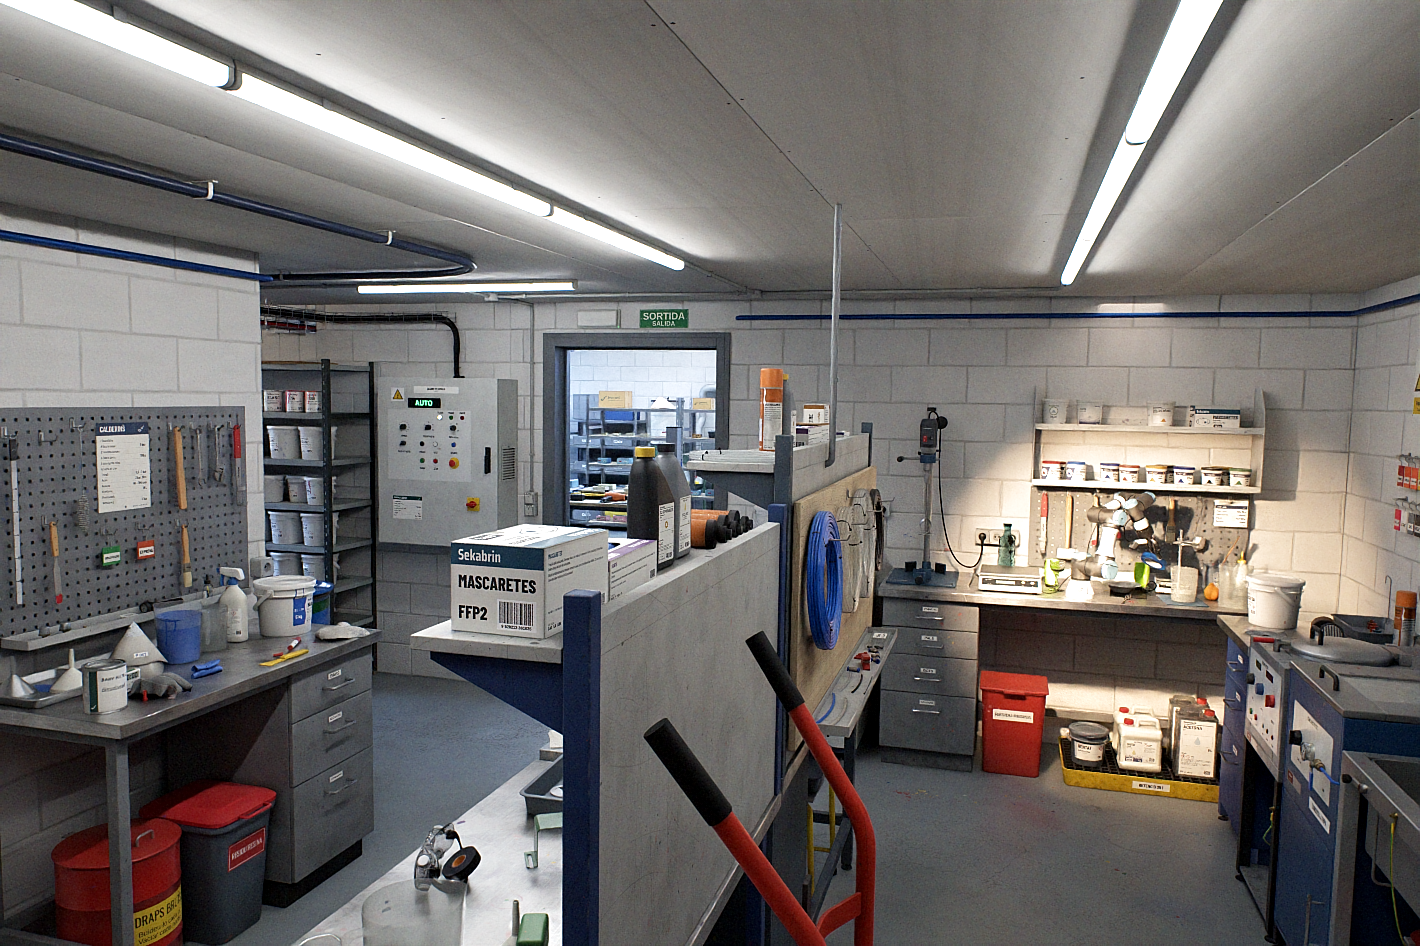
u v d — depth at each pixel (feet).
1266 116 6.214
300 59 5.435
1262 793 12.741
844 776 5.414
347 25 4.916
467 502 19.501
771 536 7.354
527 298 18.938
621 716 4.547
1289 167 7.536
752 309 18.521
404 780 15.465
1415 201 8.696
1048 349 17.139
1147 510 16.827
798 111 6.265
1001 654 17.743
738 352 18.656
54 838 10.657
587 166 7.873
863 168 7.788
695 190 8.723
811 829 11.162
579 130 6.802
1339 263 12.541
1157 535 16.813
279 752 11.401
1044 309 17.107
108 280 11.025
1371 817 8.735
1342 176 7.795
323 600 15.264
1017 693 15.796
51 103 6.366
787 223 10.303
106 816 11.273
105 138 7.242
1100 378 16.943
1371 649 11.252
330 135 7.047
